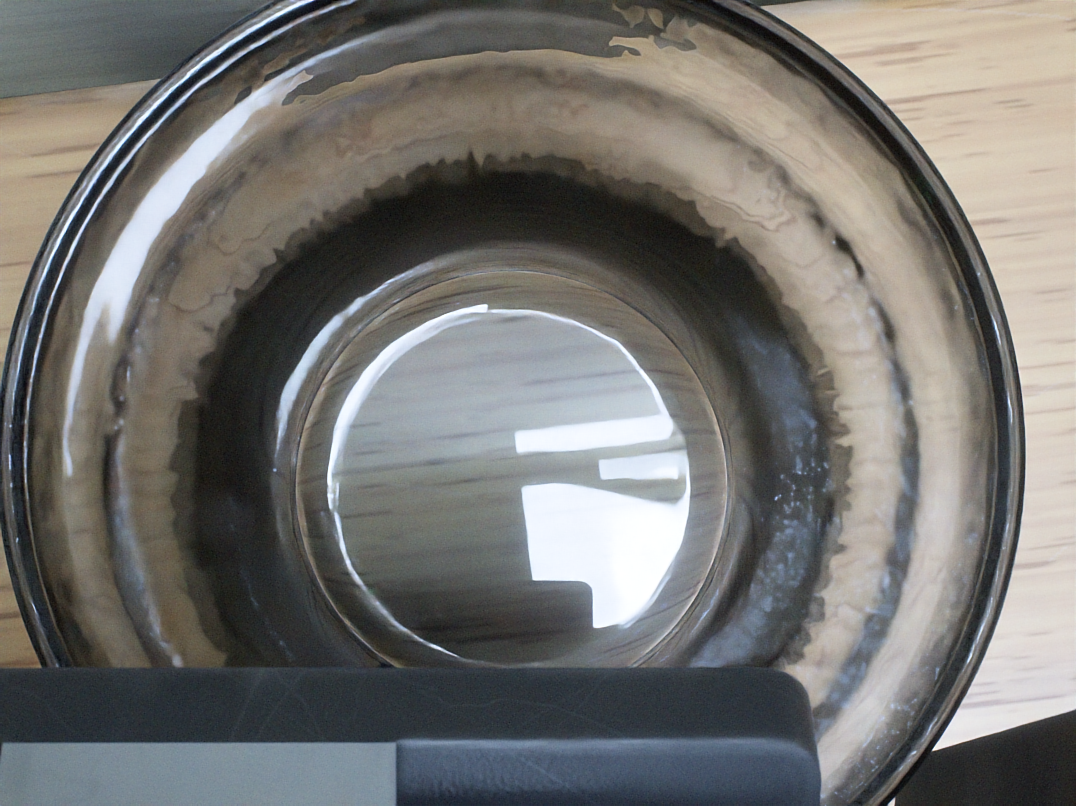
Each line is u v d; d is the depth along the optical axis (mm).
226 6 478
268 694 183
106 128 411
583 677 185
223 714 181
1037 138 411
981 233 411
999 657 408
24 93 536
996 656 408
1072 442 409
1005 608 408
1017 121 411
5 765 177
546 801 182
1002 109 412
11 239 411
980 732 408
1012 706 408
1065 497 409
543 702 183
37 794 175
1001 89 412
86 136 411
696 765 181
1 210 411
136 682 184
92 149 411
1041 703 408
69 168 411
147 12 475
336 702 182
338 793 175
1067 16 412
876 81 412
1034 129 411
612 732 180
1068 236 411
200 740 179
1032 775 221
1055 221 411
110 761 178
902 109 412
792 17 413
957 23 412
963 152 411
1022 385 410
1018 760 226
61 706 182
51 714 181
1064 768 209
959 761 252
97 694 183
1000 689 408
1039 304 410
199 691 183
